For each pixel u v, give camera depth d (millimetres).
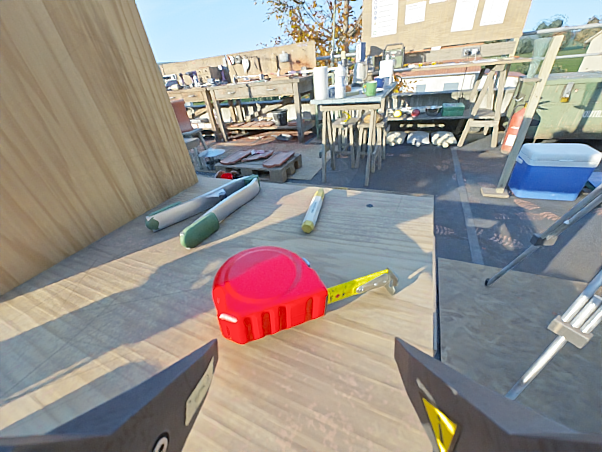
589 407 768
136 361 164
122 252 273
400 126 3683
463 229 1596
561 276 1209
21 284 244
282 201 336
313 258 232
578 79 2259
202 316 189
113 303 210
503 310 1079
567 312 593
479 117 2757
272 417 130
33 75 230
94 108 278
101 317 198
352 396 134
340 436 120
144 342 175
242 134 4658
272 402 136
